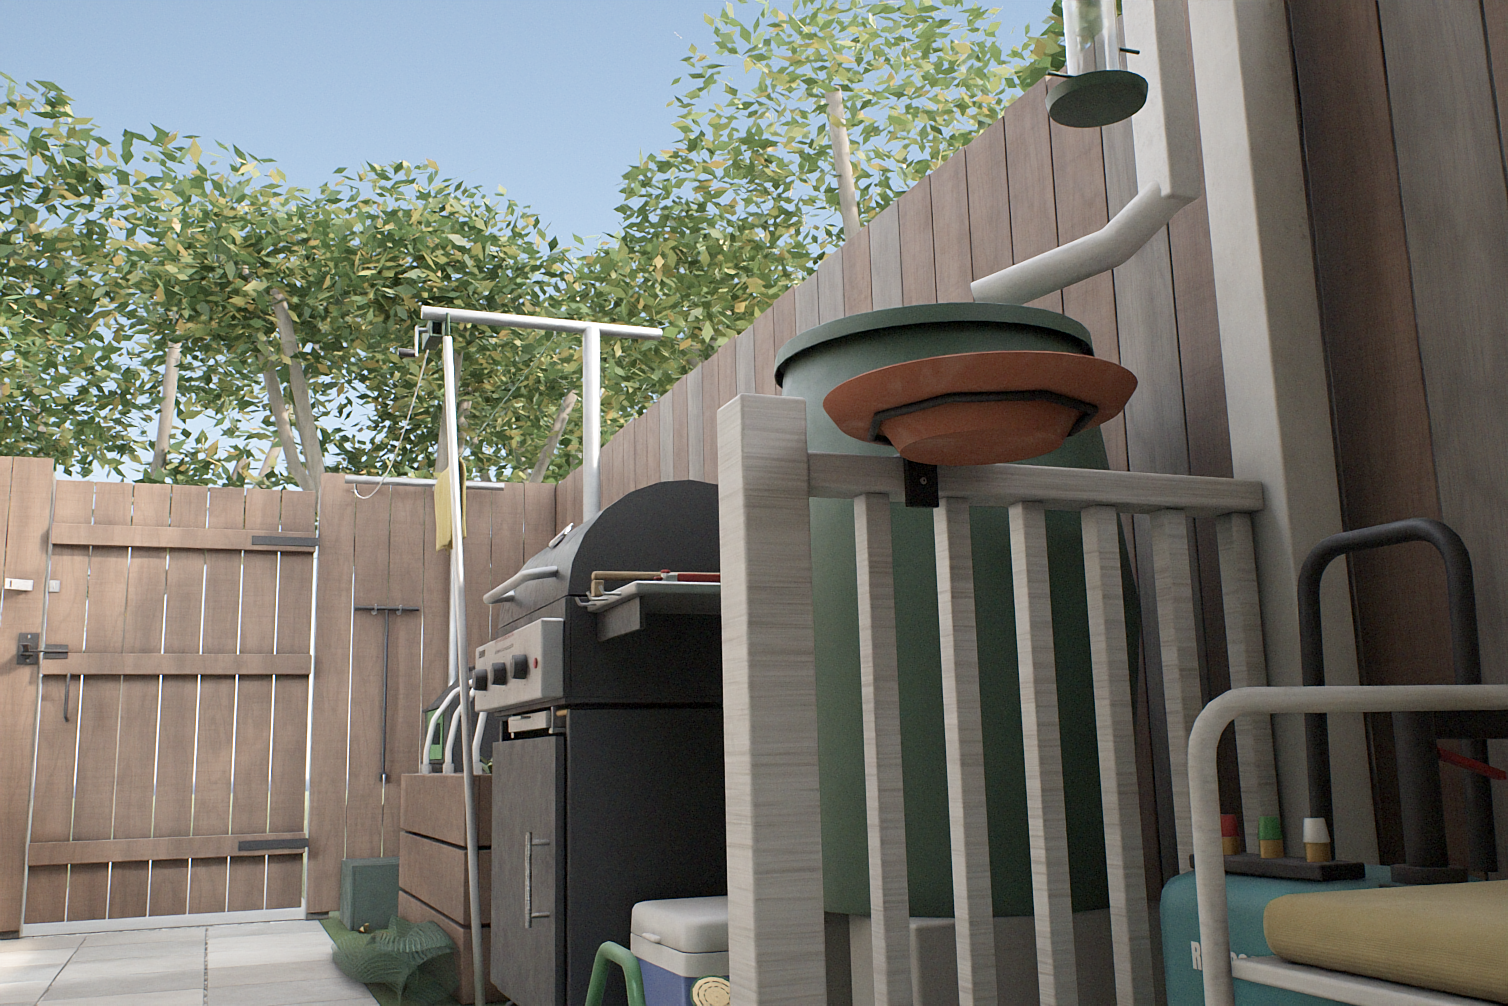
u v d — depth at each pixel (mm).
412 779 4284
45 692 5072
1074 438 1841
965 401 1312
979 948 1479
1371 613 1710
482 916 3358
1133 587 1870
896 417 1382
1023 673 1589
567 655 2449
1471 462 1583
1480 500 1569
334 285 10754
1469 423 1588
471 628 5693
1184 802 1625
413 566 5653
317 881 5290
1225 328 1805
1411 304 1674
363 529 5607
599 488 3598
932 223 2840
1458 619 1316
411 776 4309
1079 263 1961
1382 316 1715
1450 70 1636
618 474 5008
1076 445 1839
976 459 1471
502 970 2781
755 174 11107
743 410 1471
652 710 2496
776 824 1395
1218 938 1051
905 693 1717
